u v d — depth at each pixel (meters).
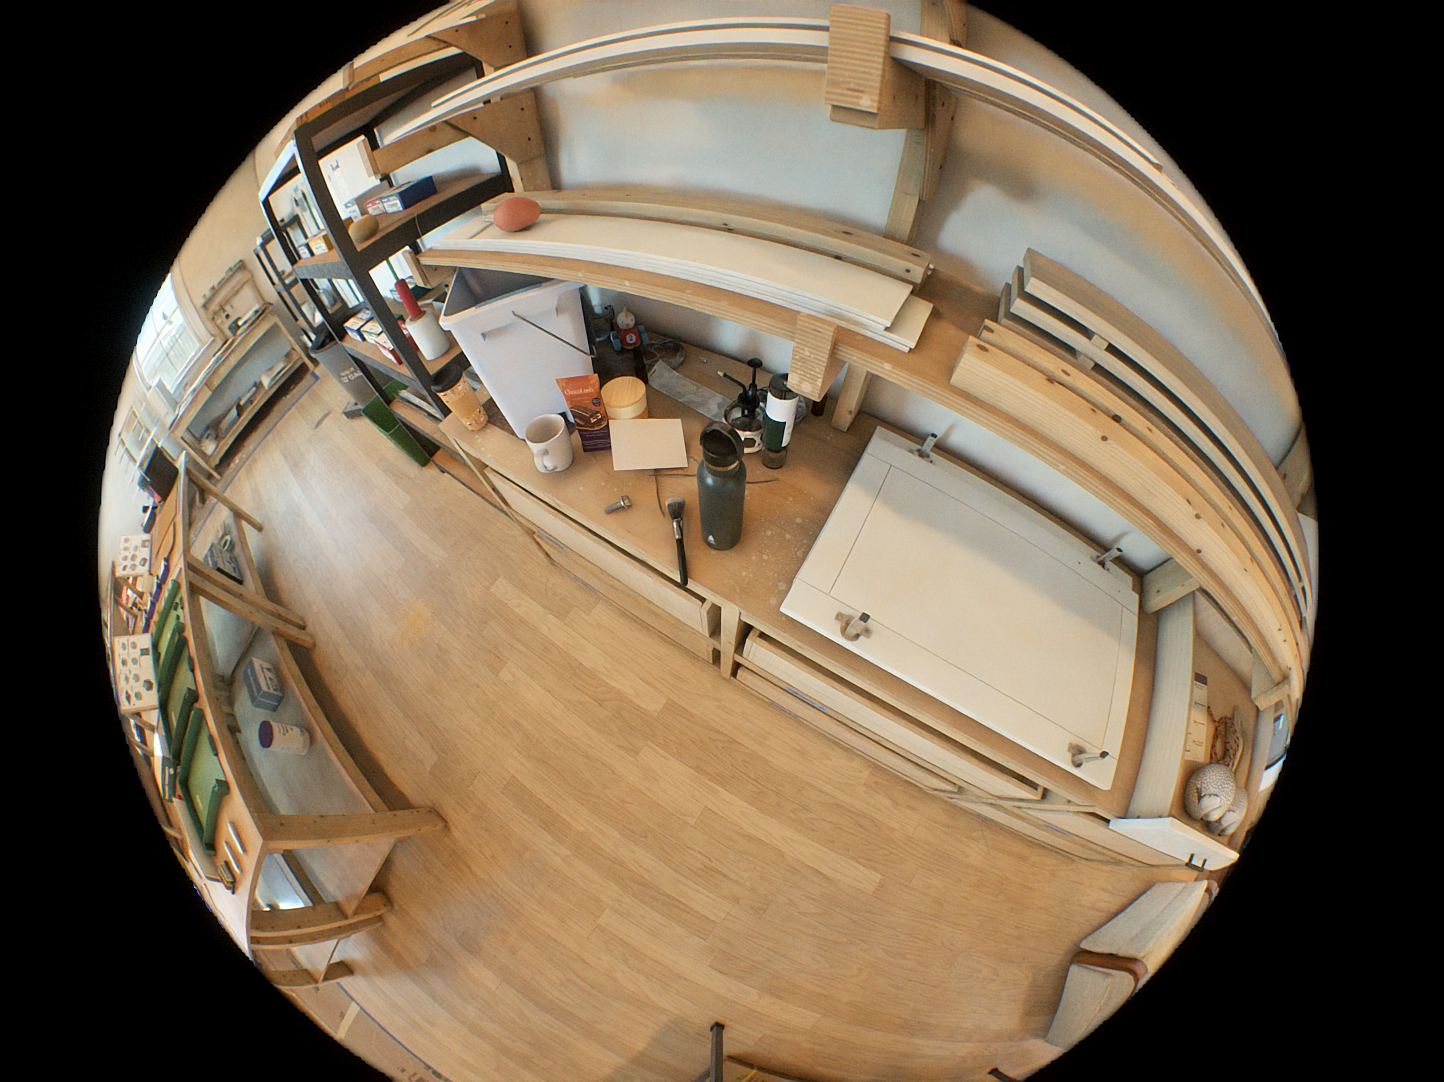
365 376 1.259
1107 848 0.647
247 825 0.402
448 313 0.555
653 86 0.441
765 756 1.285
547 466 0.768
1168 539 0.250
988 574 0.623
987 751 0.568
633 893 1.078
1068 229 0.331
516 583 1.598
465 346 0.587
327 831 0.645
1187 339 0.293
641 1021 0.837
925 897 1.014
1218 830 0.260
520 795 1.224
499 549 1.674
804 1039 0.779
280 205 1.265
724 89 0.412
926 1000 0.803
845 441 0.808
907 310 0.365
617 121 0.531
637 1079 0.683
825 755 1.276
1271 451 0.223
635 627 1.505
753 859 1.128
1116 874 0.876
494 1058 0.658
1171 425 0.280
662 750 1.302
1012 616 0.586
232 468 2.178
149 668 0.483
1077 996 0.493
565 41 0.359
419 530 1.738
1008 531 0.660
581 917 1.031
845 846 1.130
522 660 1.451
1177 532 0.247
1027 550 0.641
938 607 0.600
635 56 0.208
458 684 1.405
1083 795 0.464
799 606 0.610
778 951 0.970
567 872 1.105
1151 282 0.286
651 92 0.454
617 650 1.466
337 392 2.400
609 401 0.723
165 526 0.814
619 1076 0.687
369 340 1.020
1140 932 0.482
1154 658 0.555
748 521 0.724
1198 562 0.234
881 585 0.621
